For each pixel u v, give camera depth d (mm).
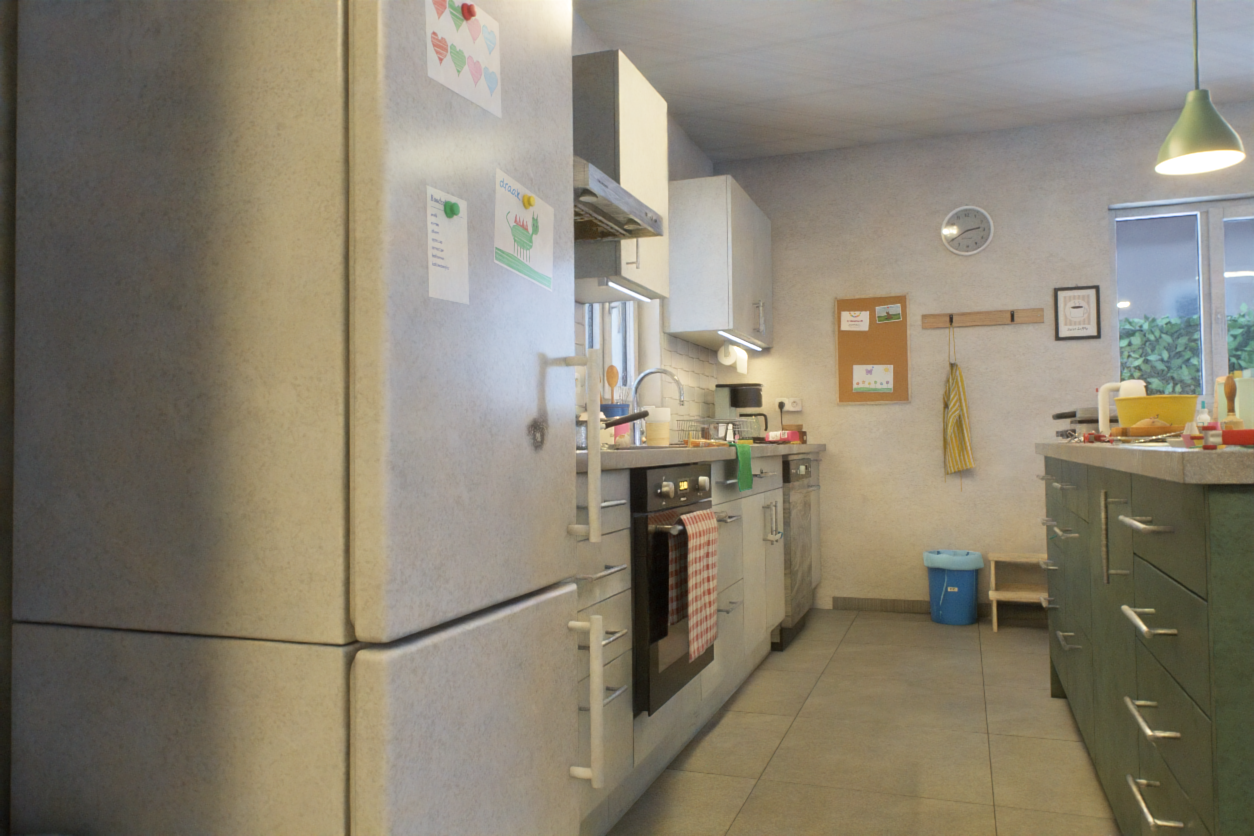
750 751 2750
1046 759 2652
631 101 2996
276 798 1164
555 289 1604
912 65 3992
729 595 3106
